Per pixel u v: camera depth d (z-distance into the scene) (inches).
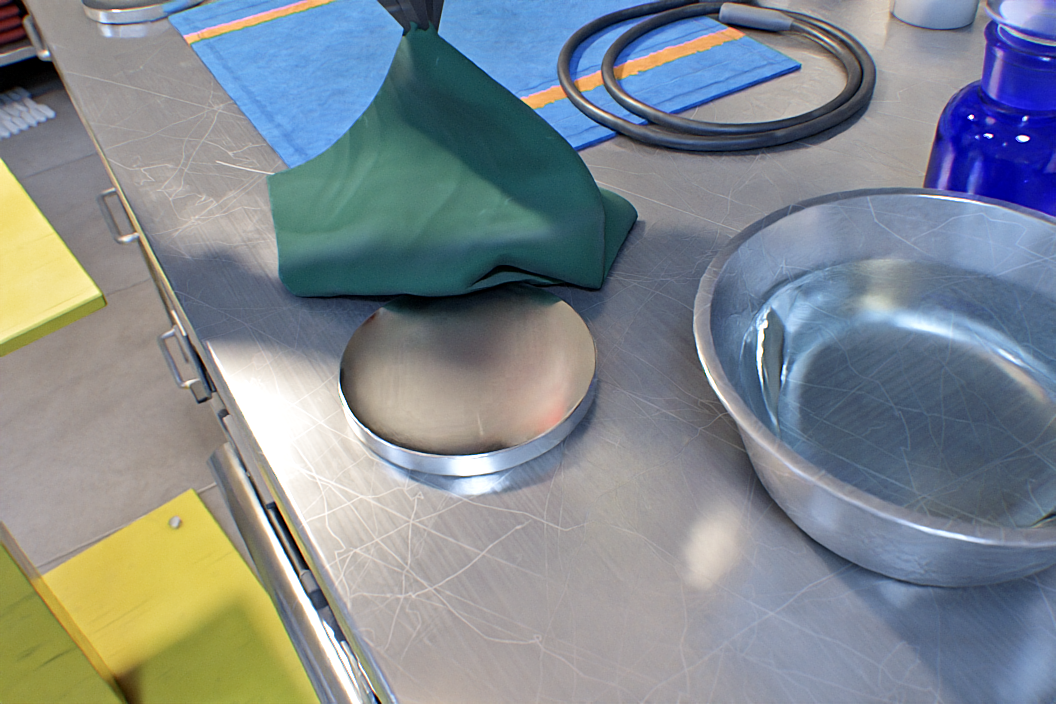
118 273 73.79
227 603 50.04
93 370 65.45
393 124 18.01
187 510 54.95
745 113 19.61
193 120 21.14
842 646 10.64
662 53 21.71
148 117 21.43
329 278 15.60
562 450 13.13
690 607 11.16
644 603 11.25
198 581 51.21
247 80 22.19
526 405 13.26
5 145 91.33
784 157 18.26
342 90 21.45
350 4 25.21
